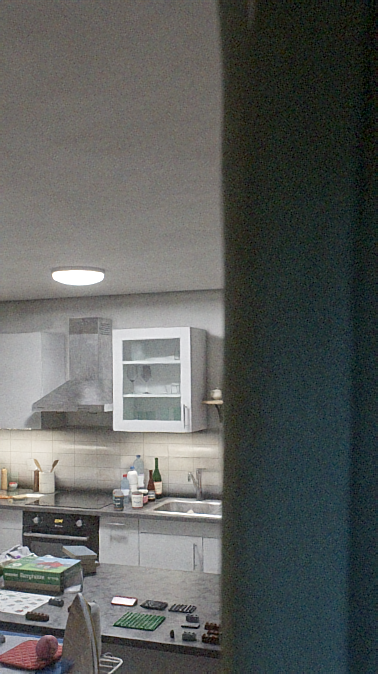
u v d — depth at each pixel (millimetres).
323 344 402
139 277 4232
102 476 5111
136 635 2317
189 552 4248
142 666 2481
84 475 5164
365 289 428
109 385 4963
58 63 1313
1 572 2935
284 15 412
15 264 3680
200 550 4223
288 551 388
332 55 415
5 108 1531
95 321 4924
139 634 2326
